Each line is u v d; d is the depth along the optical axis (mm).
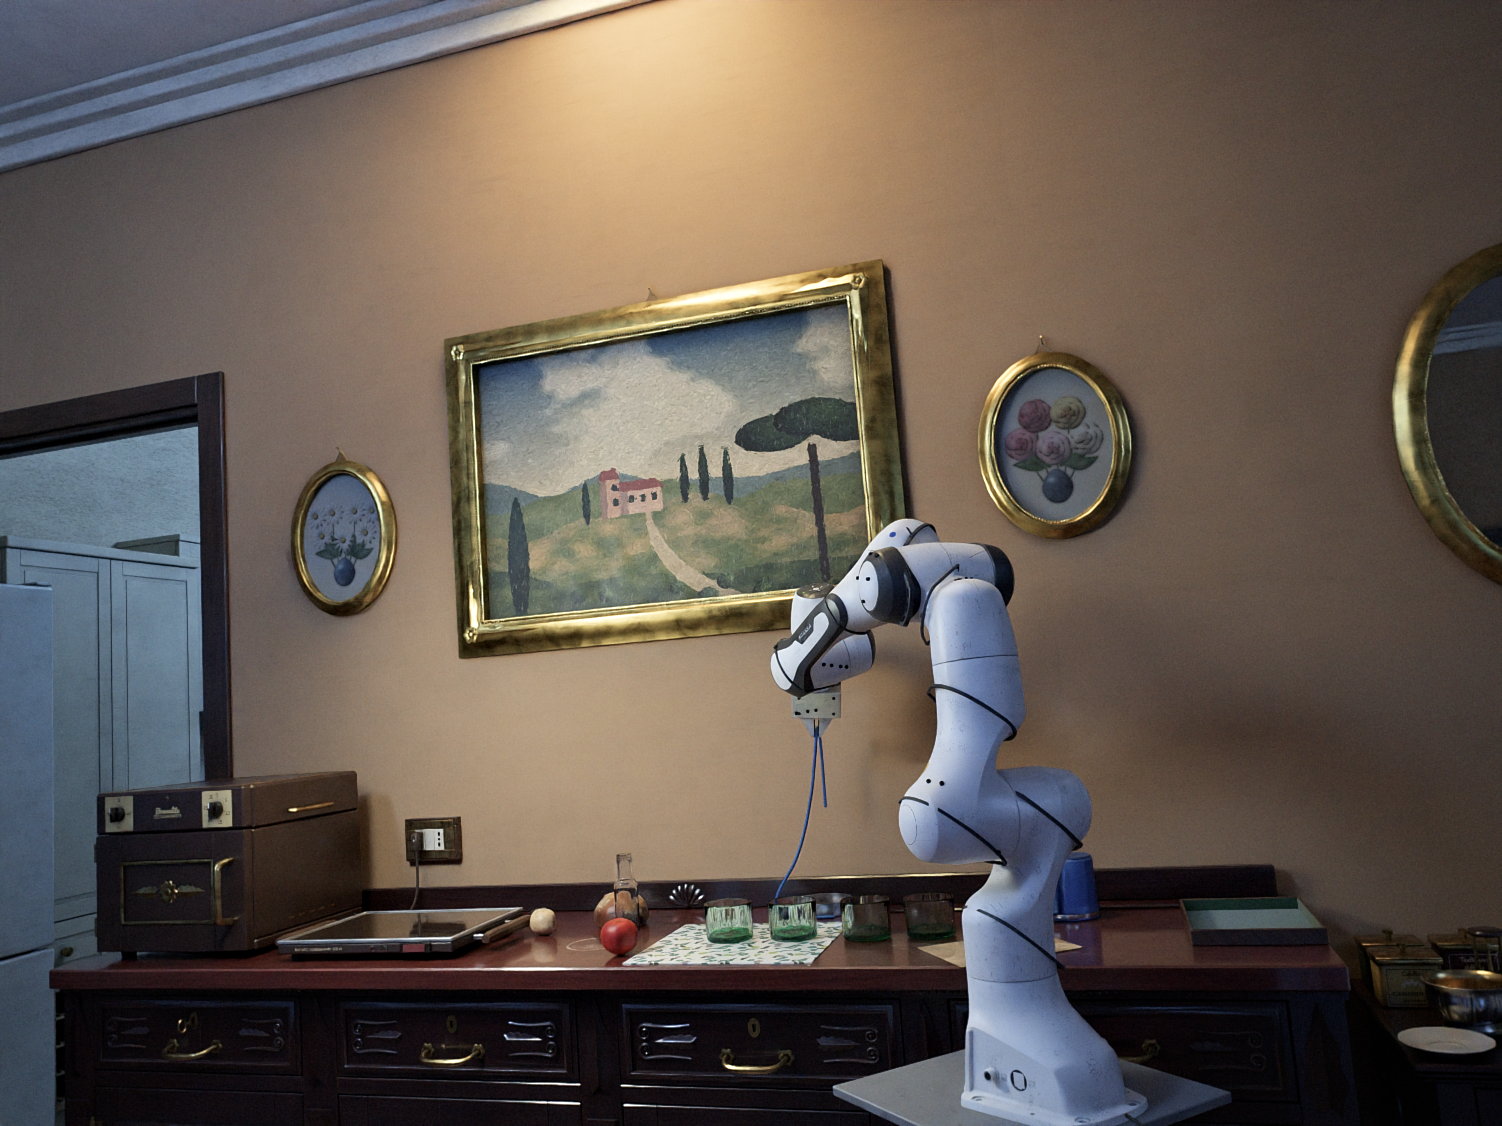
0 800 3581
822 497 2308
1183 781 2067
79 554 4226
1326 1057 1535
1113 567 2136
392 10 2636
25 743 3685
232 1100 2038
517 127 2606
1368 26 2089
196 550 4928
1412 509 1997
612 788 2393
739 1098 1769
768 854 2281
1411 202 2041
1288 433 2067
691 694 2360
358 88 2747
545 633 2433
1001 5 2296
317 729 2620
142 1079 2099
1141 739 2094
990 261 2256
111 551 4360
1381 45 2079
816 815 2260
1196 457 2110
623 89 2534
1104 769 2109
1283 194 2106
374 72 2725
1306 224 2090
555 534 2477
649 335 2442
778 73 2427
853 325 2294
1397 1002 1768
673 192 2475
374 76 2737
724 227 2432
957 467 2239
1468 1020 1614
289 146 2793
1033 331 2219
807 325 2349
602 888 2343
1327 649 2017
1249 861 2023
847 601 1746
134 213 2920
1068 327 2200
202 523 2751
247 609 2707
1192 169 2158
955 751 1423
